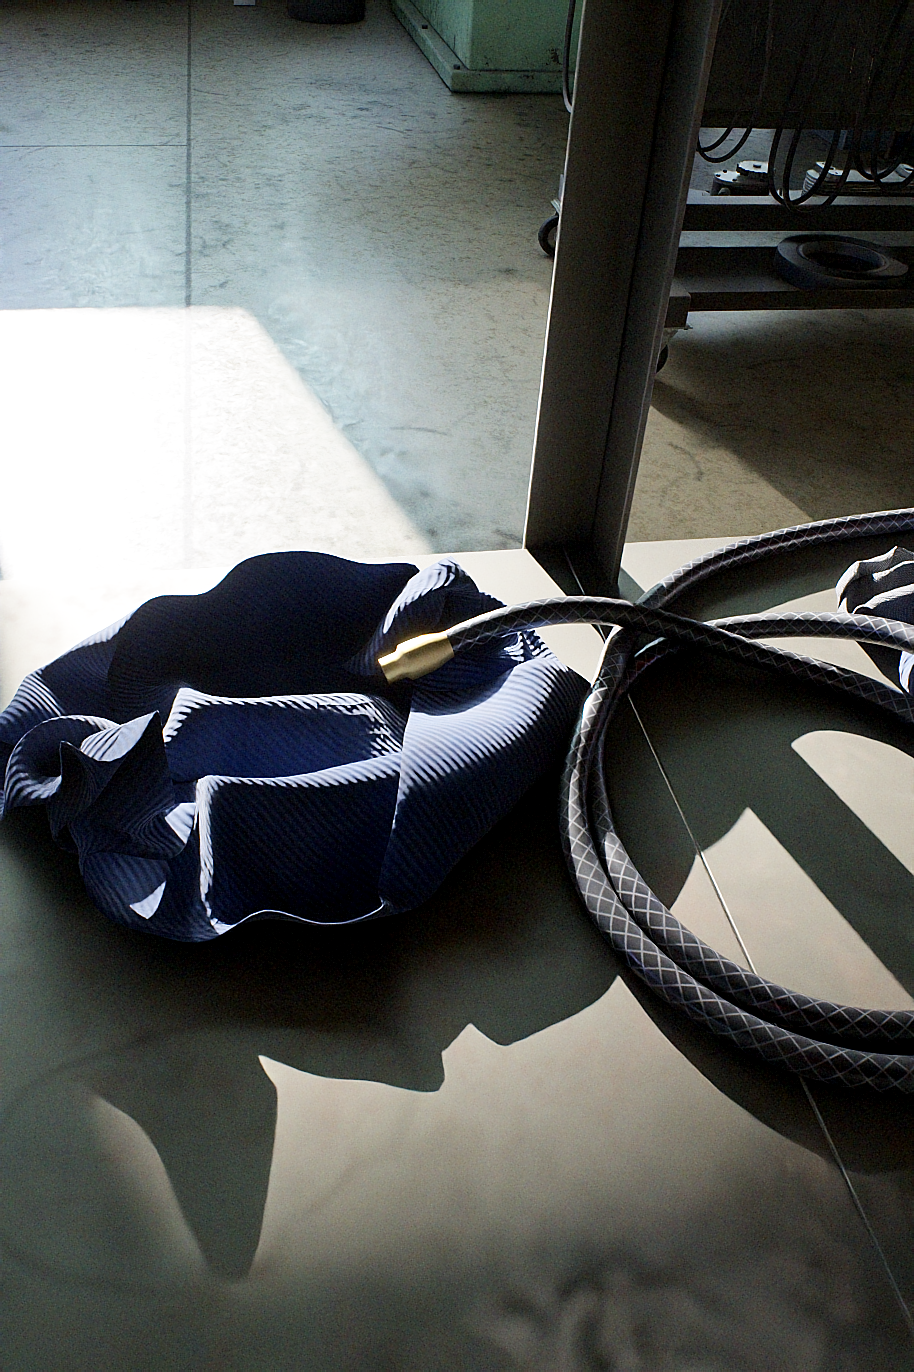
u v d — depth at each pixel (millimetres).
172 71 4134
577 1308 294
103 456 1944
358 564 492
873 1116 341
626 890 390
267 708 439
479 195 3172
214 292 2529
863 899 406
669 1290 299
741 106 2273
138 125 3552
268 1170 318
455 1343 286
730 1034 350
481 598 503
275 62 4329
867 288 2267
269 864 395
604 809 418
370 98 3966
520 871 408
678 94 421
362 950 378
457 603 504
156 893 388
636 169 455
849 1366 286
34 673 456
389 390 2196
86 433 2004
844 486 2004
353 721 445
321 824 395
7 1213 305
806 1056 343
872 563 551
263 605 503
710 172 3482
